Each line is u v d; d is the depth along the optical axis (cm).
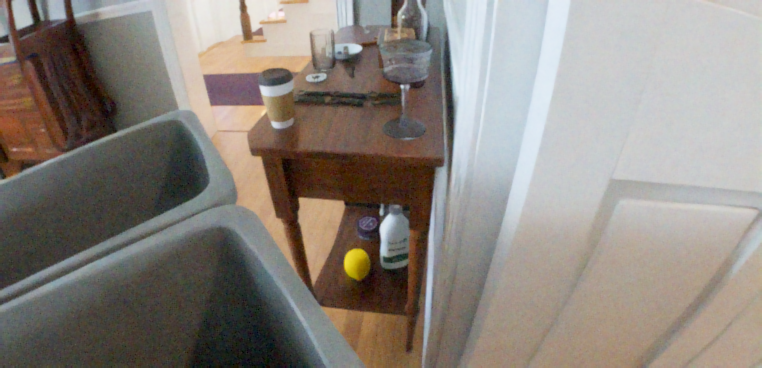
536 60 32.2
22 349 24.1
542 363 56.6
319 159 63.2
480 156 39.5
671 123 27.6
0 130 175.1
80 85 168.6
